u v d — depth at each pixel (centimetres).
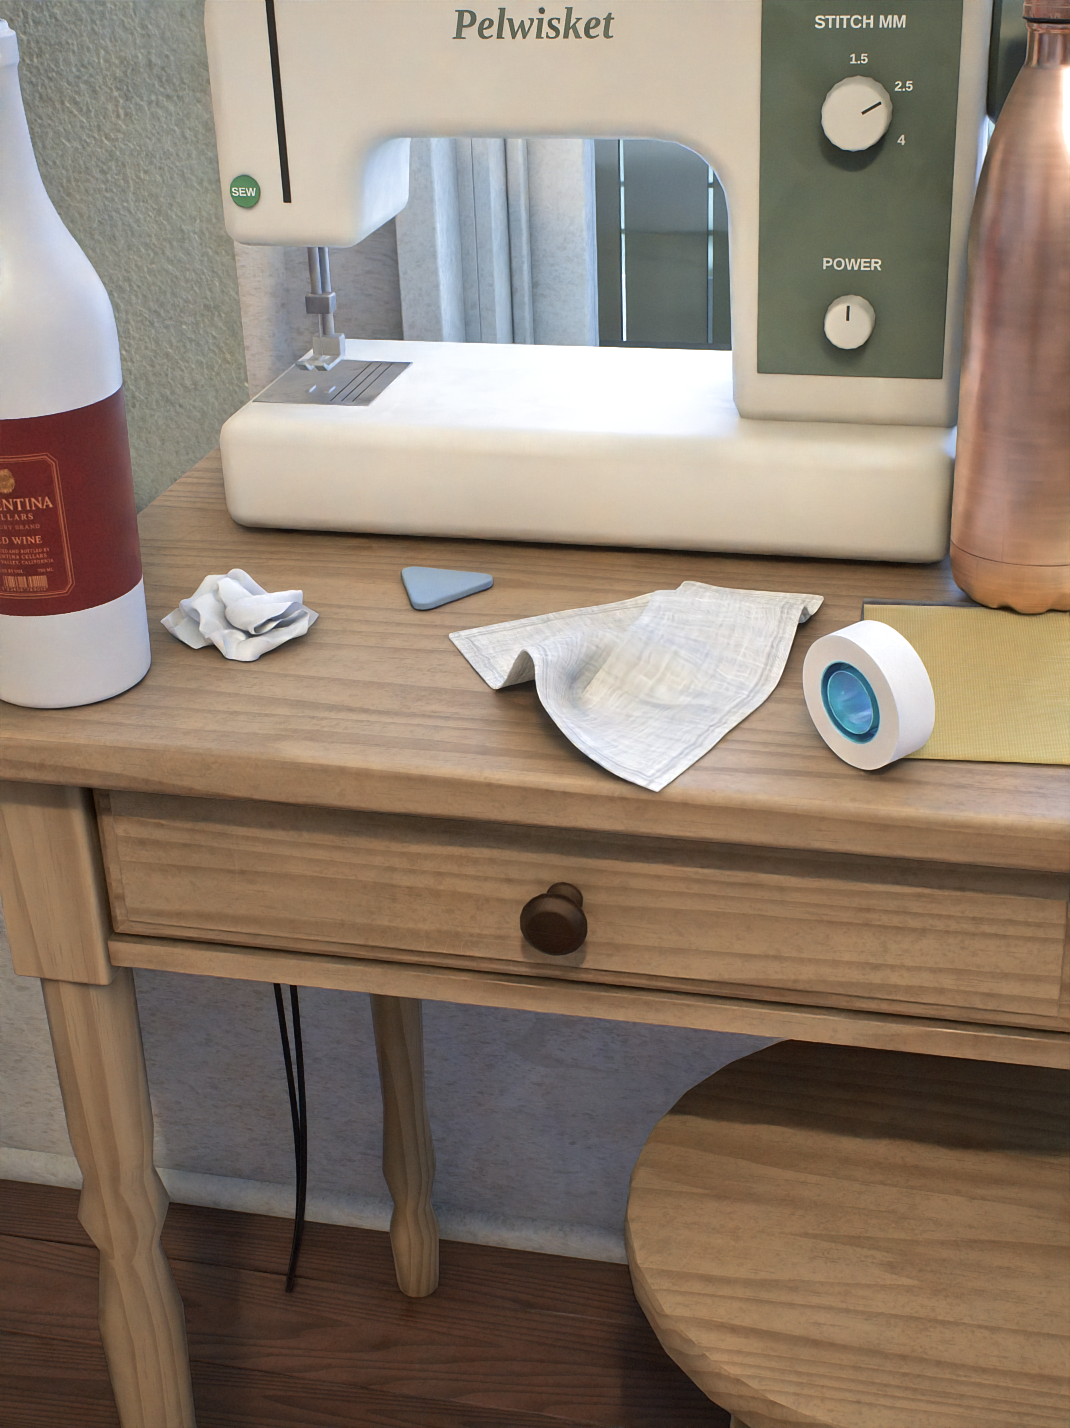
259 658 92.0
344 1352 154.5
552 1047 156.6
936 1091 106.6
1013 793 77.9
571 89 94.8
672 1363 152.2
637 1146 158.9
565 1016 155.0
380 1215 166.7
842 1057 109.6
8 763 86.3
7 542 83.8
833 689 80.1
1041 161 84.4
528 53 94.5
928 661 88.6
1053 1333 90.3
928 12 89.5
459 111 96.5
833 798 78.1
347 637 93.8
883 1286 93.4
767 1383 88.2
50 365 80.8
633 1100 157.0
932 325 95.5
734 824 79.1
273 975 91.7
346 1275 162.3
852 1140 103.1
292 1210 168.4
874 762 78.9
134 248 137.8
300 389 107.4
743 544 99.2
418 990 90.1
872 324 95.3
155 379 141.8
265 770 83.3
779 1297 93.0
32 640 85.9
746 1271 94.7
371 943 89.3
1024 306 86.4
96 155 135.4
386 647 92.6
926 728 77.9
